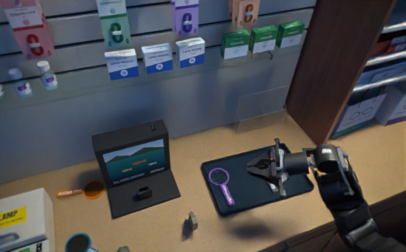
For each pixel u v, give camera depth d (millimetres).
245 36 838
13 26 595
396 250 635
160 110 1022
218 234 884
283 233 894
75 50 769
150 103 983
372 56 895
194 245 859
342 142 1166
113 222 900
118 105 940
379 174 1063
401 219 1499
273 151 758
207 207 944
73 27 729
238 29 915
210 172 1029
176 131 1127
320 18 970
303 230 903
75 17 715
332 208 737
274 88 1173
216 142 1142
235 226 903
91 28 746
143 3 753
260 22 929
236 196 972
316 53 1026
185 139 1147
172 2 716
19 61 735
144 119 1022
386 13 752
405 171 1076
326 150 704
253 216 929
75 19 718
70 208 928
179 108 1049
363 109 1124
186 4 701
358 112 1122
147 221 905
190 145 1126
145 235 874
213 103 1098
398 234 1878
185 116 1089
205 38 892
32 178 1000
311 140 1168
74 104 878
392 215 1347
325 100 1040
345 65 919
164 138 906
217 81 1030
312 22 1008
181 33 747
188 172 1037
